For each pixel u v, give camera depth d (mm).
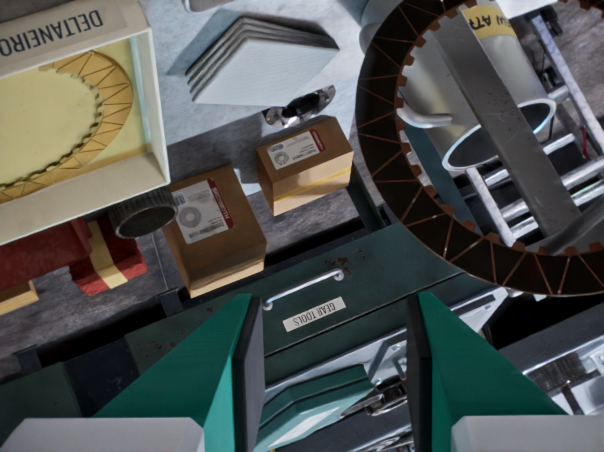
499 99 551
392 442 3918
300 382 1930
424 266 1979
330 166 2505
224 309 169
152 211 2199
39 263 2268
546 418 110
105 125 681
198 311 1915
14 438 108
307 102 2334
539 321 5088
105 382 3784
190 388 132
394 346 1930
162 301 3888
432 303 170
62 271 3263
